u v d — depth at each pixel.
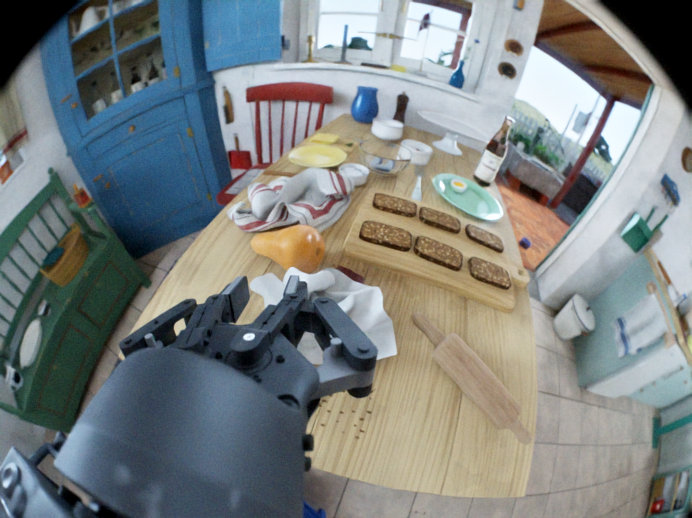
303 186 0.397
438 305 0.324
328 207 0.394
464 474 0.210
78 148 0.462
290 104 0.831
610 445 0.734
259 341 0.087
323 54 0.682
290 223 0.368
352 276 0.337
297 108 0.802
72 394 0.640
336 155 0.515
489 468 0.212
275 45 0.524
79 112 0.326
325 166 0.466
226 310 0.141
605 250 0.739
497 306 0.321
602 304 0.919
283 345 0.099
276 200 0.352
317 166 0.463
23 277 0.429
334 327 0.111
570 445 0.801
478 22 0.316
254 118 0.921
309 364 0.090
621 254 0.673
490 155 0.465
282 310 0.114
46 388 0.464
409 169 0.531
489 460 0.217
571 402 0.941
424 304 0.323
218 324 0.113
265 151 1.098
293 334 0.127
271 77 0.708
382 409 0.250
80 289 0.660
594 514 0.477
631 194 0.435
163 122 0.715
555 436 0.844
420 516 0.700
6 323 0.323
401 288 0.334
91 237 0.771
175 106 0.681
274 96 0.759
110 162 0.677
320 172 0.379
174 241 1.343
